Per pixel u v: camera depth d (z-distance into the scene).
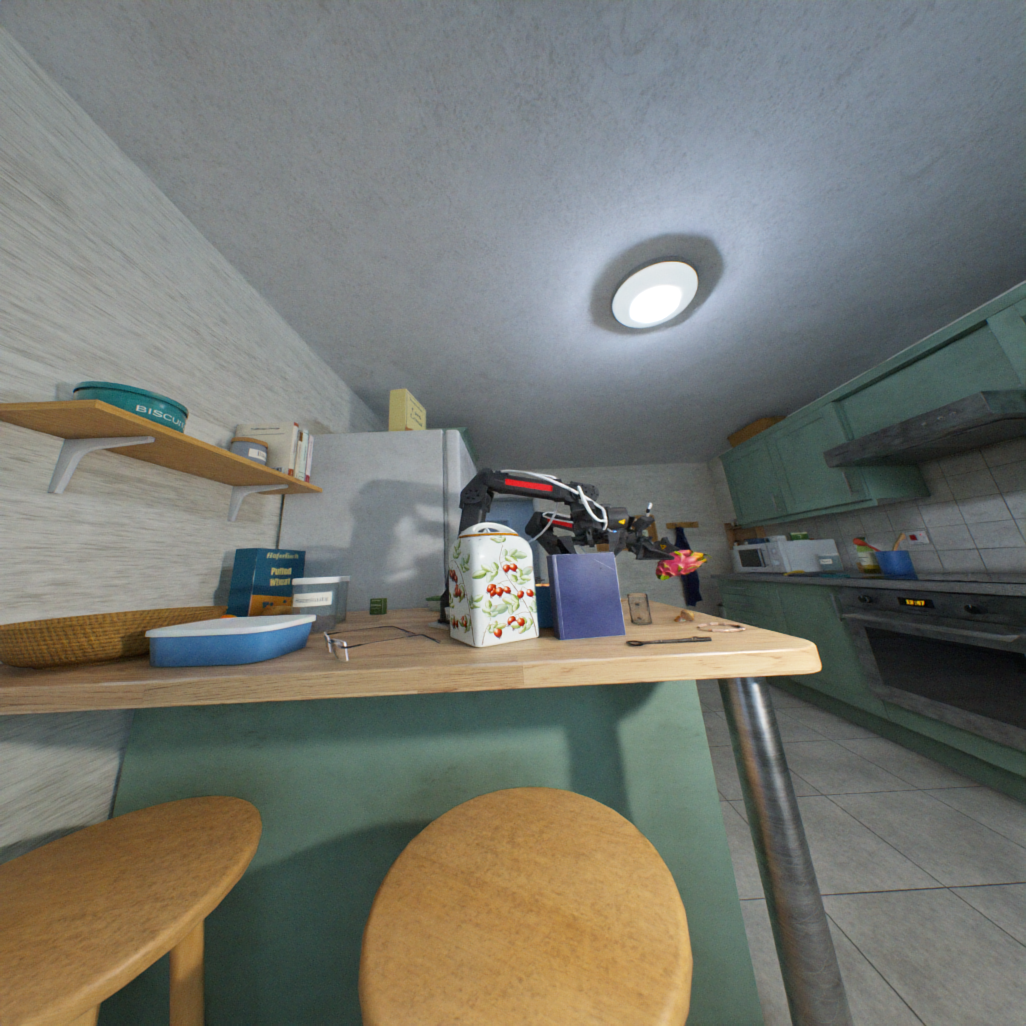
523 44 0.650
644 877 0.342
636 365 1.727
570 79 0.699
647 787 0.667
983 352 1.224
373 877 0.628
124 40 0.623
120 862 0.390
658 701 0.709
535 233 1.019
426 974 0.268
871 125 0.798
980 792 1.098
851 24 0.644
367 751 0.683
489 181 0.877
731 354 1.670
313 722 0.697
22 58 0.624
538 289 1.225
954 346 1.301
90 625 0.478
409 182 0.871
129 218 0.785
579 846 0.383
